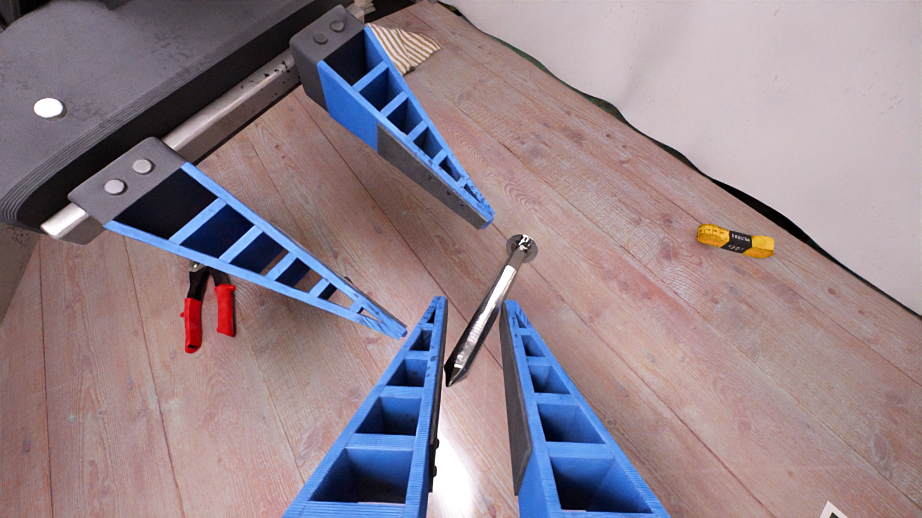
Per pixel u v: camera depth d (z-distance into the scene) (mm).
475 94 671
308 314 455
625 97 595
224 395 408
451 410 385
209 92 98
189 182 92
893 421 354
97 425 398
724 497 331
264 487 358
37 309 482
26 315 479
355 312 96
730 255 463
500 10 713
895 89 331
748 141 459
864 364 384
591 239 488
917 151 343
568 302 442
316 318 451
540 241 491
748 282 442
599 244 483
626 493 59
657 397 380
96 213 79
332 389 404
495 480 349
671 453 352
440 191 121
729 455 348
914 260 383
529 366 83
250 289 479
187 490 360
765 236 474
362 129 121
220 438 384
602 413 375
